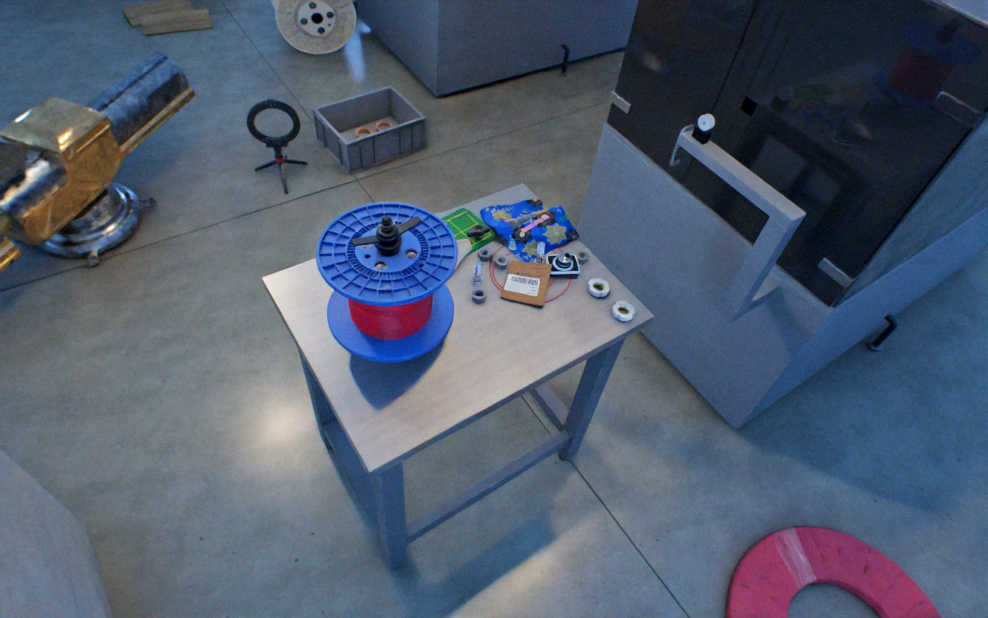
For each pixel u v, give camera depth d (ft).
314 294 4.321
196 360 6.609
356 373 3.942
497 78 10.729
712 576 5.738
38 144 6.593
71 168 6.836
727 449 6.635
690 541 5.931
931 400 7.390
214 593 5.180
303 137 9.311
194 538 5.444
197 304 7.087
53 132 6.587
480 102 10.481
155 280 7.243
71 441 5.885
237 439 6.084
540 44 10.775
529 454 5.713
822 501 6.363
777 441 6.772
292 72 10.426
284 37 10.462
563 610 5.401
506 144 9.781
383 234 3.478
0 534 3.756
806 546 5.894
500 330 4.300
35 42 10.146
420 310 3.807
